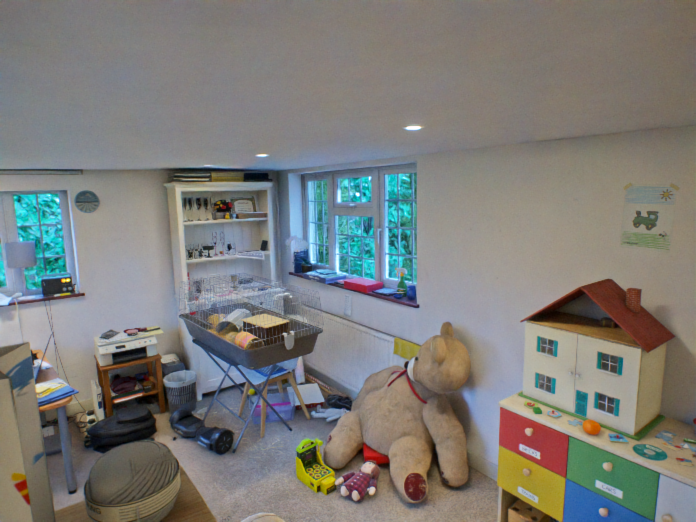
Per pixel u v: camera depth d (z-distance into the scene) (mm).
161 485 370
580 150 2213
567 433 1927
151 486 360
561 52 830
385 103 1285
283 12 623
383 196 3692
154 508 360
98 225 3814
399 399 2926
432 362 2664
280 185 4736
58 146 2086
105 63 832
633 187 2037
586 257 2247
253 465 3065
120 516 348
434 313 3139
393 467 2740
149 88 1035
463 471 2720
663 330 1928
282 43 752
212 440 3148
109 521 349
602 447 1810
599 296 1947
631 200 2050
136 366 4122
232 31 690
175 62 840
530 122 1703
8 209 3563
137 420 3376
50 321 3677
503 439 2206
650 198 1986
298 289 4664
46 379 2996
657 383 1937
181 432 3370
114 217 3882
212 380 4120
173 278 4240
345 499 2701
